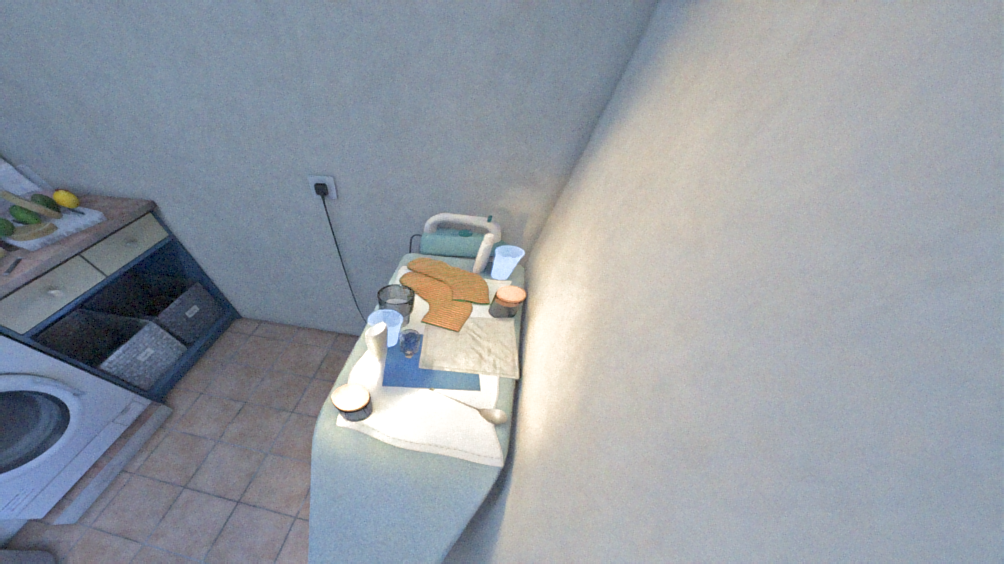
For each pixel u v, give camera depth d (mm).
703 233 260
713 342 219
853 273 151
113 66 806
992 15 130
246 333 1877
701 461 202
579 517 320
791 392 163
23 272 913
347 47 666
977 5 135
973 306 113
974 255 116
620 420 299
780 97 223
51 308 1028
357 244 1178
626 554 243
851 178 164
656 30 493
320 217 1101
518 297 699
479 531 675
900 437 121
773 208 203
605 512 282
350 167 908
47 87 897
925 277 127
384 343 628
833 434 141
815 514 140
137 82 828
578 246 567
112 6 694
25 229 965
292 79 742
